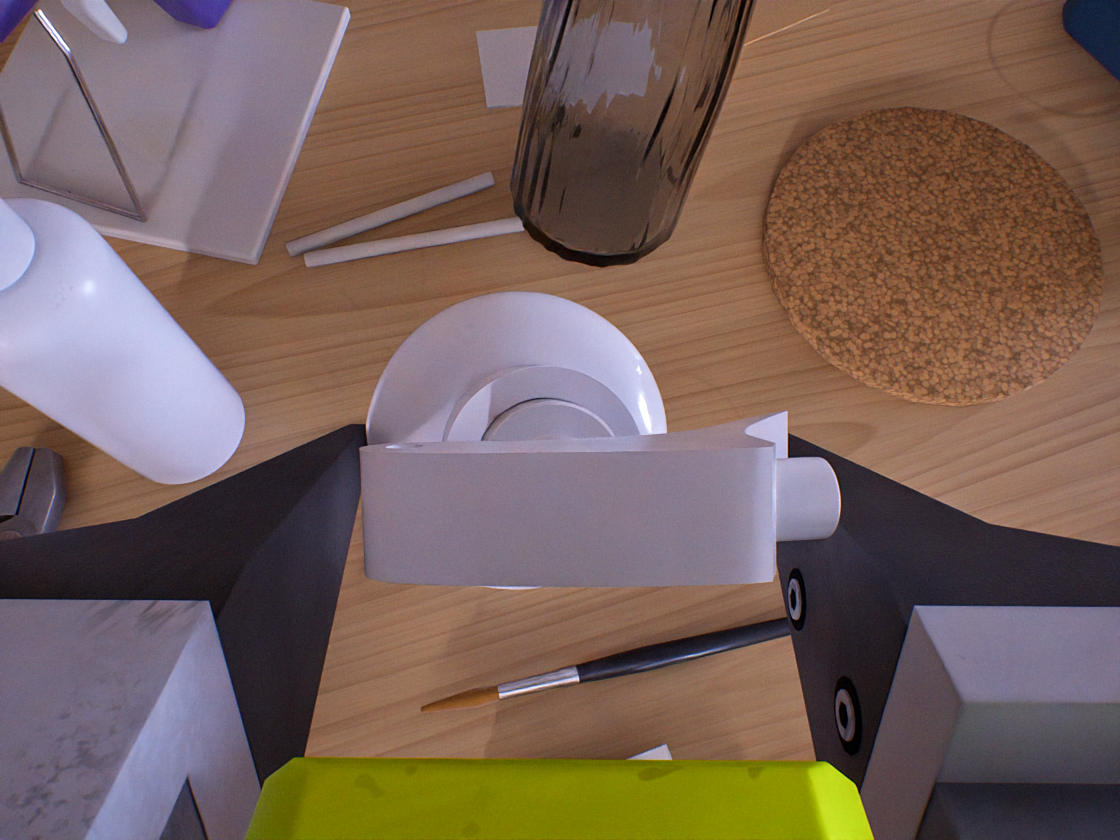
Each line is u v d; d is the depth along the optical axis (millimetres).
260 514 99
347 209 398
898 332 376
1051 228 397
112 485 350
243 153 398
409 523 80
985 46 443
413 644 333
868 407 373
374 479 81
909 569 85
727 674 333
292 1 429
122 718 66
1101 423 374
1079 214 400
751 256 396
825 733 102
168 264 385
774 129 421
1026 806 71
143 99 406
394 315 380
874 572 86
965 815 70
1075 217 400
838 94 429
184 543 91
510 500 78
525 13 440
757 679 333
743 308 387
